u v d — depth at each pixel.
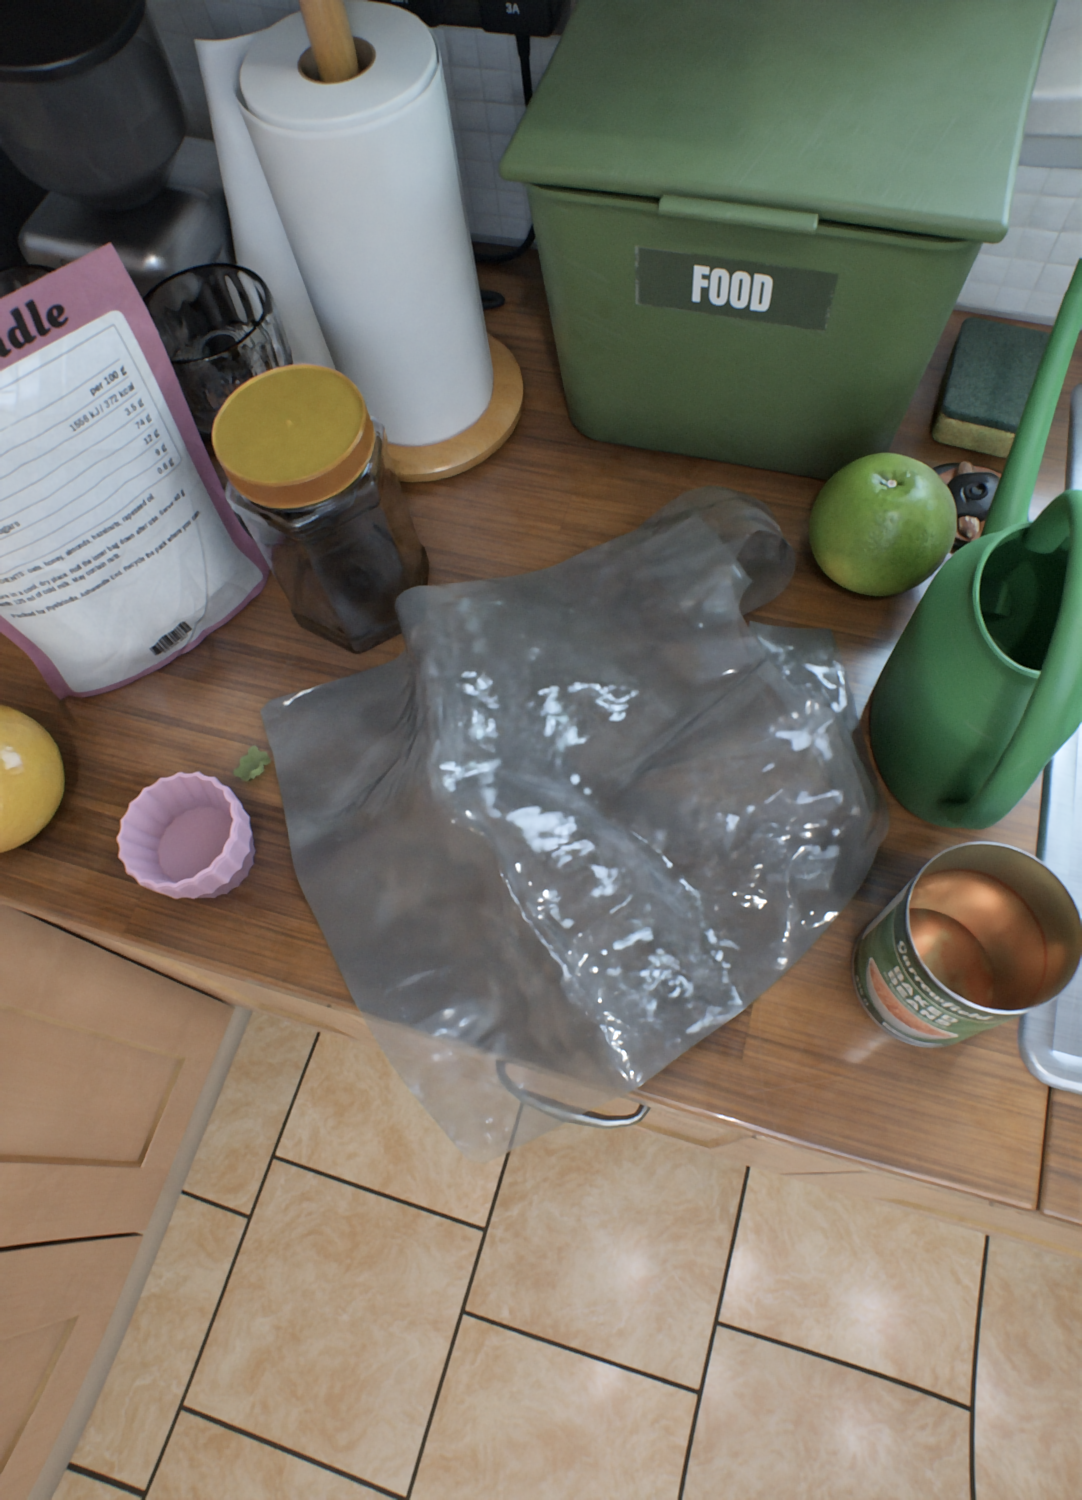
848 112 0.470
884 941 0.436
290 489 0.472
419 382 0.605
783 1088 0.478
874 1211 1.249
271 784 0.573
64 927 0.877
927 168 0.447
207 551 0.564
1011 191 0.437
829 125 0.466
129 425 0.482
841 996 0.495
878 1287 1.211
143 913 0.545
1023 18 0.483
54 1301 1.003
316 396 0.493
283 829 0.560
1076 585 0.368
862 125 0.464
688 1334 1.207
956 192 0.438
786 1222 1.253
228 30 0.666
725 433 0.617
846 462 0.610
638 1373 1.194
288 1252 1.285
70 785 0.584
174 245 0.568
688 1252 1.248
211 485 0.559
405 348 0.579
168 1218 1.305
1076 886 0.506
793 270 0.486
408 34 0.476
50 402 0.448
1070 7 0.559
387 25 0.480
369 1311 1.247
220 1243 1.296
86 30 0.488
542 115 0.488
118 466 0.493
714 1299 1.221
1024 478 0.519
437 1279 1.258
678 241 0.491
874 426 0.576
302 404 0.492
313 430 0.484
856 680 0.571
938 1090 0.472
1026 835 0.523
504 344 0.713
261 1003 1.176
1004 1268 1.207
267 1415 1.204
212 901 0.545
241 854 0.521
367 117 0.453
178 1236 1.304
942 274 0.465
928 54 0.482
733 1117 0.474
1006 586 0.529
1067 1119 0.460
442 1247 1.274
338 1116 1.356
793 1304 1.211
